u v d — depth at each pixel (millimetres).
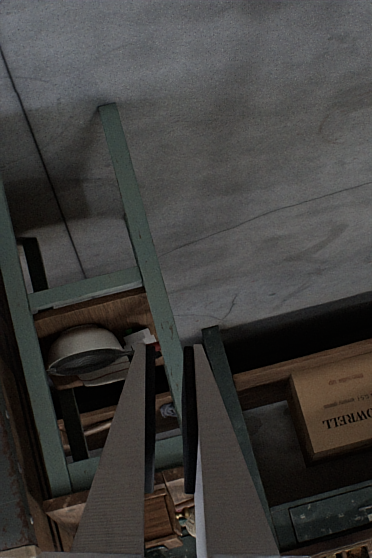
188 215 3082
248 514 193
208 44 2279
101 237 3071
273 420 4570
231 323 4112
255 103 2571
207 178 2889
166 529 2157
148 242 2302
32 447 2438
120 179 2347
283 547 3833
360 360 4166
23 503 2056
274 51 2370
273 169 2939
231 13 2190
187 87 2424
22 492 2083
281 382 4252
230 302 3881
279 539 3842
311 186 3109
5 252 2308
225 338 4272
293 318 4254
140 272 2292
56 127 2441
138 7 2090
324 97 2627
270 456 4525
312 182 3084
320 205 3257
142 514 192
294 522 3853
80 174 2684
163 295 2267
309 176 3041
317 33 2343
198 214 3093
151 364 239
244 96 2526
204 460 207
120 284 2286
